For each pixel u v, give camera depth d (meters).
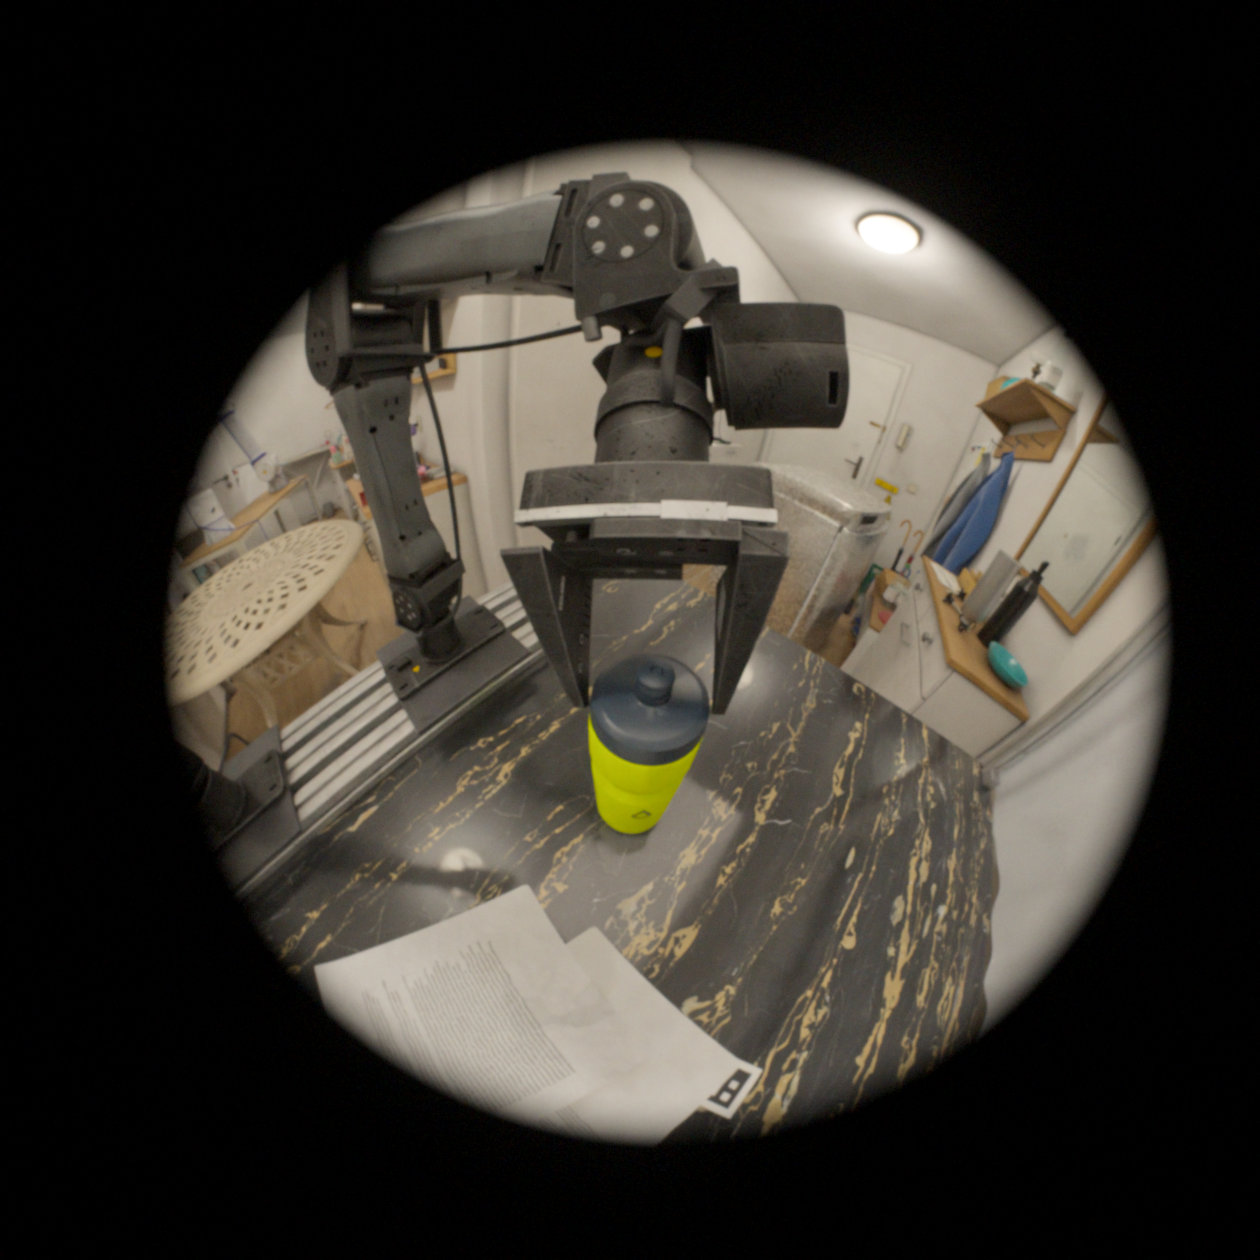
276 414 1.340
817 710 0.466
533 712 0.391
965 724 0.558
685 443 0.116
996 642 0.566
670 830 0.313
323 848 0.183
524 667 0.432
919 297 0.834
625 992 0.178
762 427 0.137
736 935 0.232
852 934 0.226
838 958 0.206
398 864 0.211
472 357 0.615
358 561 1.865
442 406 0.836
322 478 2.256
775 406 0.117
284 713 0.884
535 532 1.165
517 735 0.363
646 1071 0.119
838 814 0.342
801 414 0.119
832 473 2.363
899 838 0.315
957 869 0.271
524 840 0.275
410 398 0.169
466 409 0.761
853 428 2.020
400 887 0.195
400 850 0.222
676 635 0.539
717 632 0.165
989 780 0.366
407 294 0.086
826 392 0.103
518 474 0.945
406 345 0.131
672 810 0.331
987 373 1.086
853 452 2.142
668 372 0.099
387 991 0.113
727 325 0.093
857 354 1.612
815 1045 0.135
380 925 0.158
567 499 0.108
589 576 0.169
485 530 1.070
